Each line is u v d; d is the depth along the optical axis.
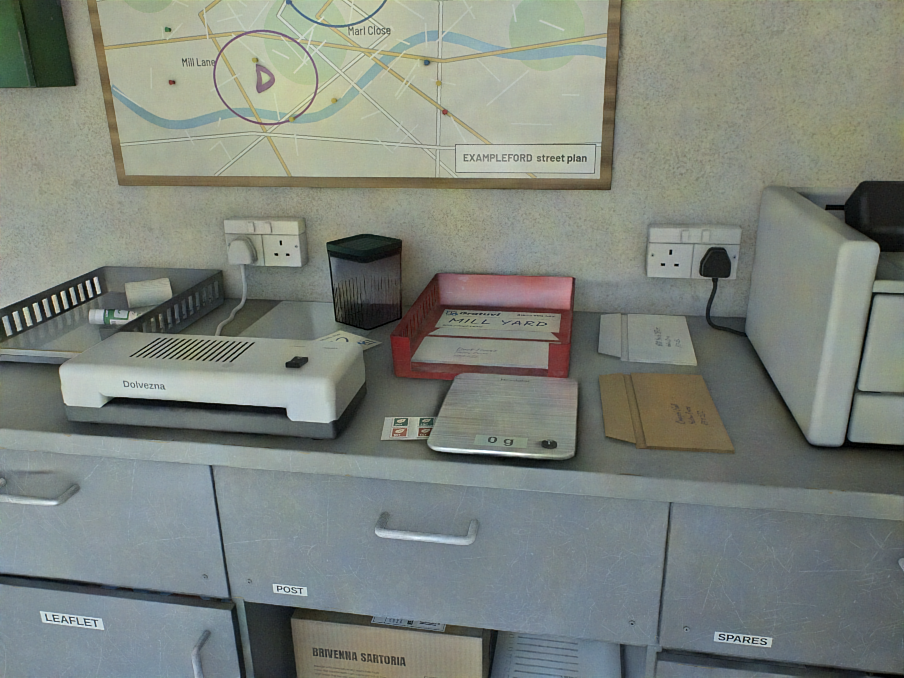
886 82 1.135
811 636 0.849
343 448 0.873
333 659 1.155
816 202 1.066
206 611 1.004
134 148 1.374
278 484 0.909
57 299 1.327
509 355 1.120
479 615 0.924
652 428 0.897
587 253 1.308
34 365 1.140
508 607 0.912
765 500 0.785
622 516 0.839
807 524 0.802
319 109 1.288
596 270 1.315
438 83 1.227
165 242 1.448
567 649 1.262
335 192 1.351
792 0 1.120
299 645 1.156
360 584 0.940
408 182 1.305
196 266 1.454
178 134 1.349
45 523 1.001
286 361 0.907
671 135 1.216
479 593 0.912
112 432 0.922
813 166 1.194
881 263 0.830
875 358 0.792
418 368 1.090
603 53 1.176
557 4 1.164
